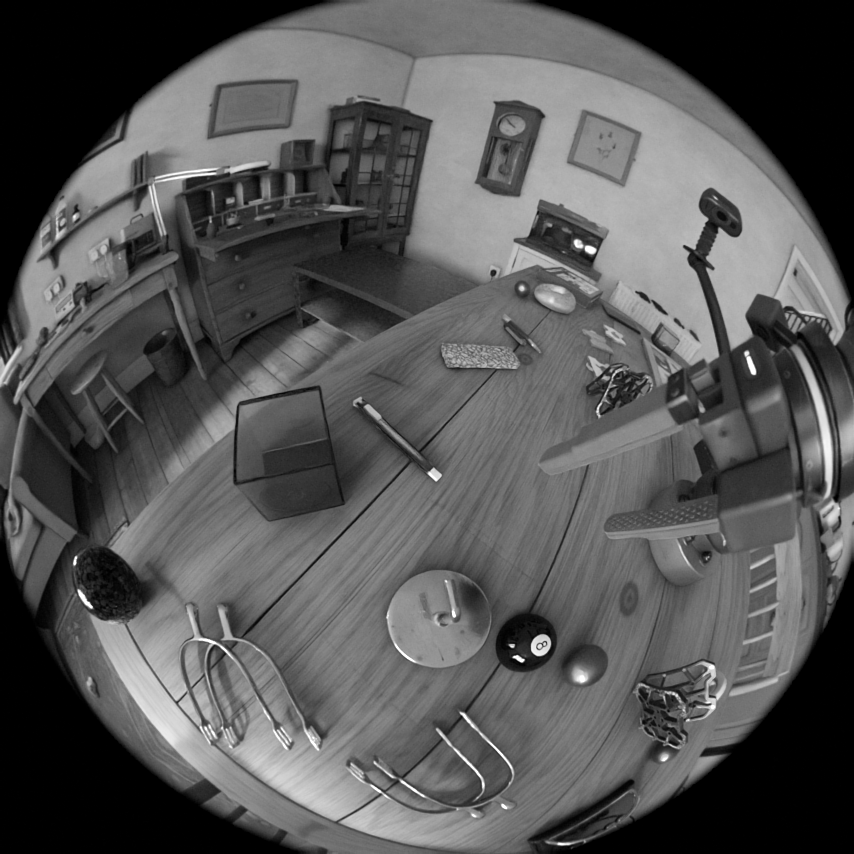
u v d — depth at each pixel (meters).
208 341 1.423
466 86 0.870
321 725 0.113
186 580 0.156
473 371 0.393
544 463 0.162
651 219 1.010
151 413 1.006
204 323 1.258
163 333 1.051
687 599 0.208
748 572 0.227
